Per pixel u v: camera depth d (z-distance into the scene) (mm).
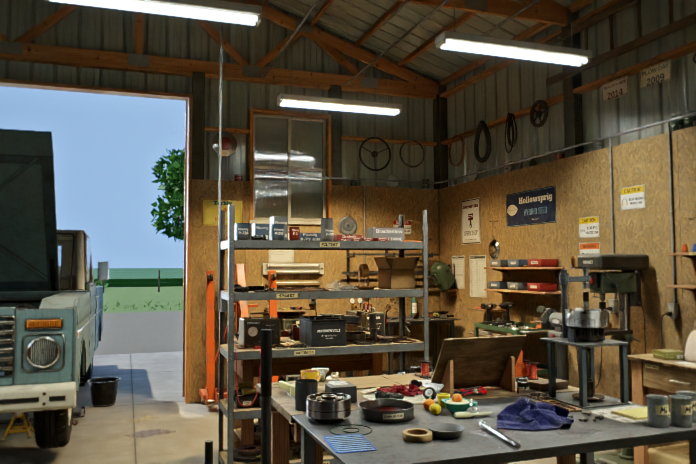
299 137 7657
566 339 2939
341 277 7460
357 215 7571
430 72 8056
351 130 7756
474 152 7101
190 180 6942
